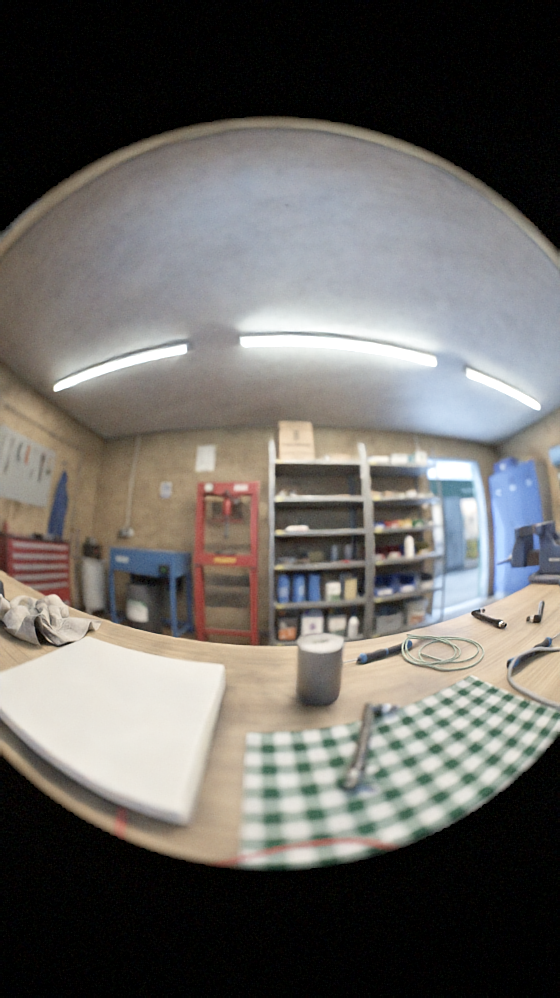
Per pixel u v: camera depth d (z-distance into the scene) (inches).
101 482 102.41
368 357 58.64
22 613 6.64
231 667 9.91
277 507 96.18
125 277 28.17
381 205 13.45
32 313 23.34
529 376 40.24
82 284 24.65
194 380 70.94
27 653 4.82
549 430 53.77
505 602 11.36
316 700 6.66
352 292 37.24
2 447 40.51
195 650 11.51
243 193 14.35
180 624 87.32
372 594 72.13
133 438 106.92
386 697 6.24
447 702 4.44
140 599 73.71
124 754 2.12
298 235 24.30
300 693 7.12
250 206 17.52
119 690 4.88
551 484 56.17
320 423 102.42
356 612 86.87
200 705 5.26
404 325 43.64
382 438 103.48
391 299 36.69
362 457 82.56
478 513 99.67
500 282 16.96
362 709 5.83
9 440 43.59
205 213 17.92
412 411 84.96
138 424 97.10
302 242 25.92
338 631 71.75
